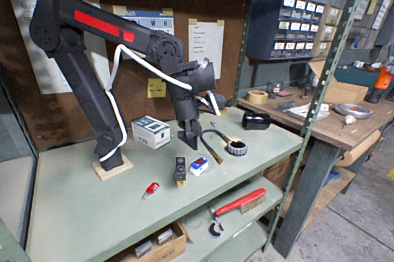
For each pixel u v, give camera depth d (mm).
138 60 364
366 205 1460
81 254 339
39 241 357
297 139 752
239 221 756
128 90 691
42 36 363
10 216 402
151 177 525
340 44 570
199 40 778
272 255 1101
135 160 591
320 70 1154
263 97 987
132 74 676
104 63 609
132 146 662
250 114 780
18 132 557
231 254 969
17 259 255
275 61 1176
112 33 364
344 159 912
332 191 1272
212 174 546
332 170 1423
